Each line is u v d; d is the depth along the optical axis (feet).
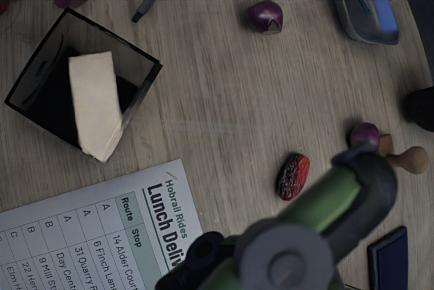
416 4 6.058
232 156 1.078
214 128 1.061
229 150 1.075
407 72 1.425
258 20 1.039
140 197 0.967
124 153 0.960
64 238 0.883
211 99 1.062
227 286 0.191
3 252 0.810
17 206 0.841
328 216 0.196
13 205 0.837
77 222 0.899
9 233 0.823
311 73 1.205
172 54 1.023
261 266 0.189
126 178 0.955
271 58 1.147
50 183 0.881
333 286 0.300
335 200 0.198
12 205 0.836
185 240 1.007
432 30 6.214
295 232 0.191
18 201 0.843
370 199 0.195
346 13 1.179
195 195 1.030
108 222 0.930
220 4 1.088
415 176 1.407
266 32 1.086
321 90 1.217
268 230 0.191
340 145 1.237
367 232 0.201
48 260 0.861
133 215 0.957
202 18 1.063
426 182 1.443
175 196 1.003
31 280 0.835
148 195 0.975
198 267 0.324
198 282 0.326
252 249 0.190
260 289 0.187
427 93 1.198
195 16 1.055
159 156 0.996
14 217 0.832
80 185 0.912
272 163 1.128
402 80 1.404
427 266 1.455
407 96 1.411
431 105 1.181
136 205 0.961
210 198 1.046
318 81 1.214
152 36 1.002
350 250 0.202
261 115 1.121
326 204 0.198
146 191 0.974
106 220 0.929
